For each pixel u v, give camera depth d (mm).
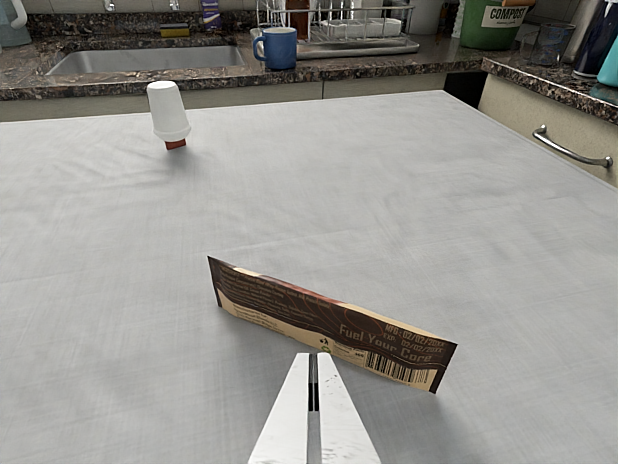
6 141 580
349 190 471
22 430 237
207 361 275
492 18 1003
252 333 295
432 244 386
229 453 226
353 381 263
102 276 346
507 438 234
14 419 242
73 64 1101
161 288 334
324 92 940
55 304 319
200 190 469
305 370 170
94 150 558
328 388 152
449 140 596
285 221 417
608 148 679
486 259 368
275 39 840
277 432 121
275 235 396
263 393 256
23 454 226
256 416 243
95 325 301
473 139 599
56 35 1178
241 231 401
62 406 249
